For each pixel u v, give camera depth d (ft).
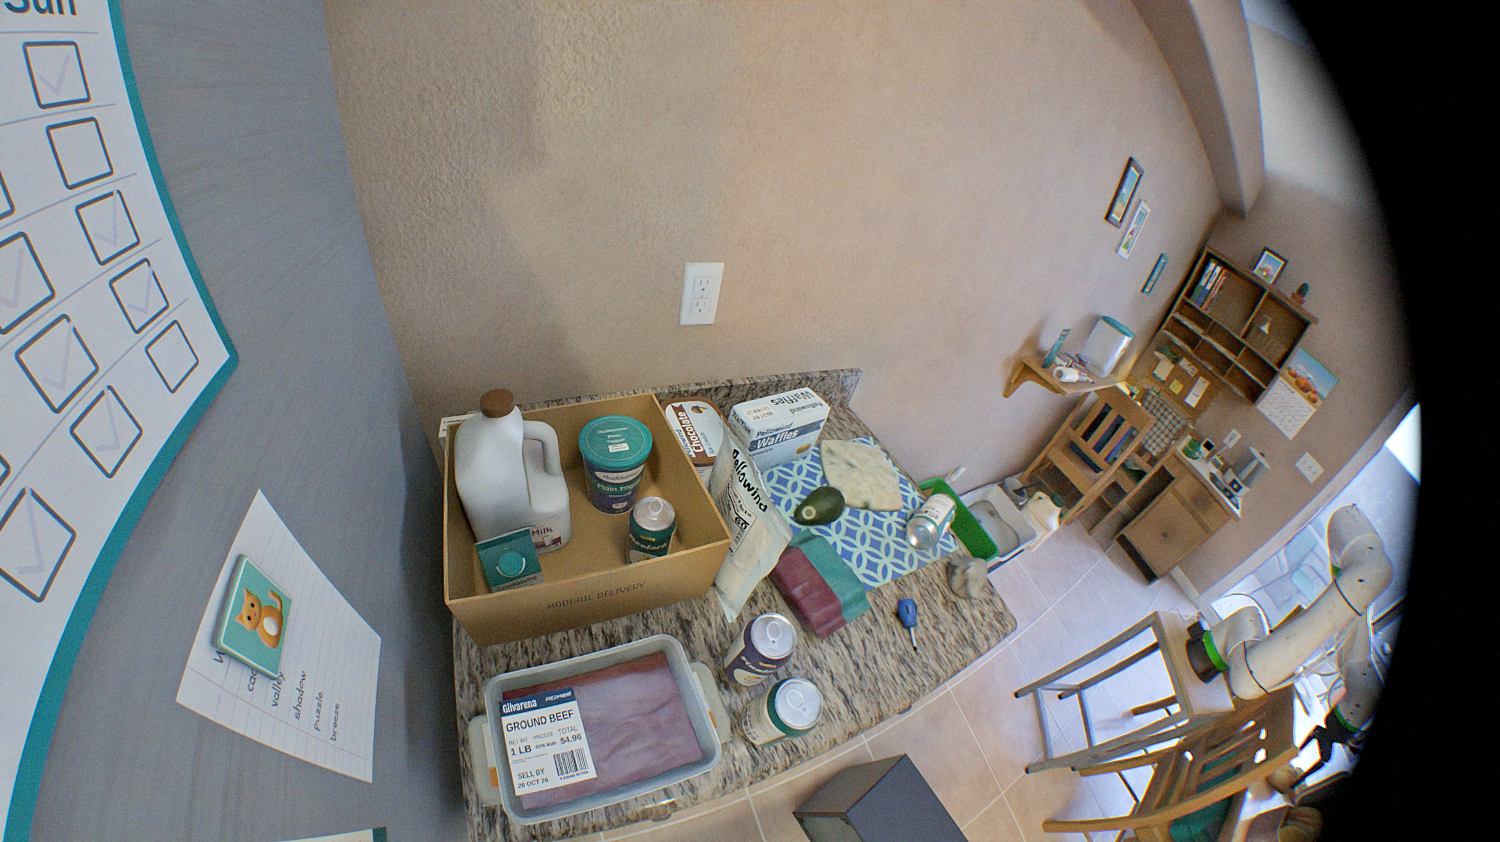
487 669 1.584
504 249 1.744
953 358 3.089
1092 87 1.314
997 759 3.045
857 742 3.536
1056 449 5.045
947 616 1.717
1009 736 3.205
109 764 0.206
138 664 0.309
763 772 1.292
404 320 1.842
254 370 0.710
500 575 1.530
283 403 0.824
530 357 2.180
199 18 0.340
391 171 1.368
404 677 1.247
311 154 0.914
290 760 0.553
